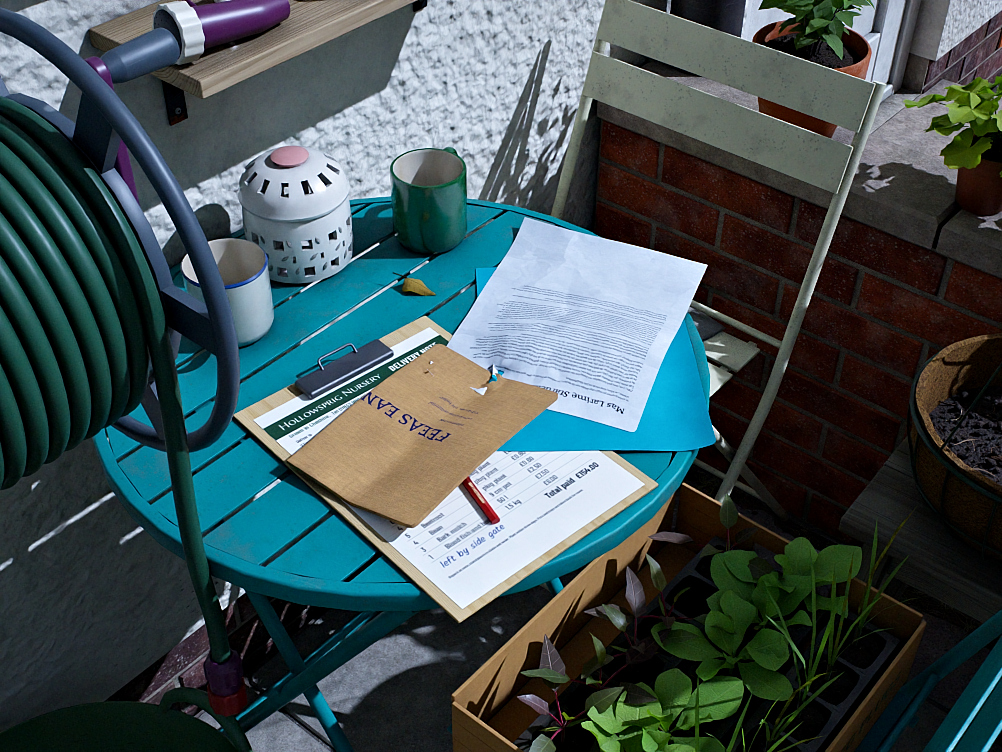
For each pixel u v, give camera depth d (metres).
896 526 1.443
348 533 1.076
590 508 1.094
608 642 1.305
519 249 1.397
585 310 1.295
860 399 1.860
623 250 1.393
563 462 1.137
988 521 1.307
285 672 1.830
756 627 1.223
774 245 1.817
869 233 1.703
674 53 1.648
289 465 1.132
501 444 1.120
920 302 1.704
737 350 1.677
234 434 1.169
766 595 1.226
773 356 1.930
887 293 1.732
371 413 1.165
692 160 1.838
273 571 1.043
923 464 1.367
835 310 1.804
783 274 1.833
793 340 1.643
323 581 1.035
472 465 1.097
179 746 1.455
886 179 1.687
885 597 1.243
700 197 1.863
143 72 0.941
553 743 1.149
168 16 1.083
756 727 1.163
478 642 1.874
